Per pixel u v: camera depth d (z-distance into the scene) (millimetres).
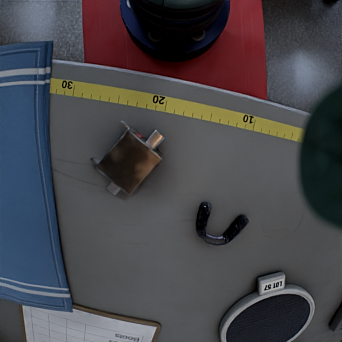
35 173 221
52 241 242
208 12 222
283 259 274
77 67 202
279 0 974
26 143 213
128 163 200
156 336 291
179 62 353
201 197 244
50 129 215
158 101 216
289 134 233
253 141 233
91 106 213
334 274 292
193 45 306
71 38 963
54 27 940
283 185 248
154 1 199
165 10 206
